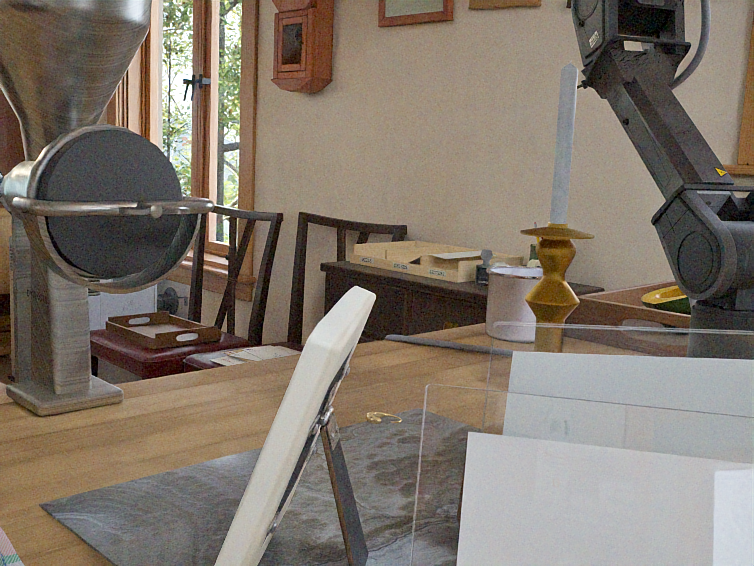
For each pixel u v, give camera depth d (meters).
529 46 2.320
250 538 0.360
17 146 4.270
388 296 2.235
